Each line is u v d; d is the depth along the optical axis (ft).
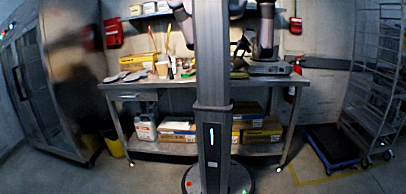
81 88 4.334
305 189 3.521
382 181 2.660
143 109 6.008
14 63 3.061
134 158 5.215
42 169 3.995
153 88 3.667
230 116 2.117
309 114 5.680
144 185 4.134
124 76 3.993
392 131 3.120
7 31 2.615
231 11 1.911
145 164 4.959
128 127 6.753
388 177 2.648
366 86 4.877
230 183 3.265
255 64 3.628
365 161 3.441
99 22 4.942
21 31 2.607
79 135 4.142
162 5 4.138
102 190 3.780
